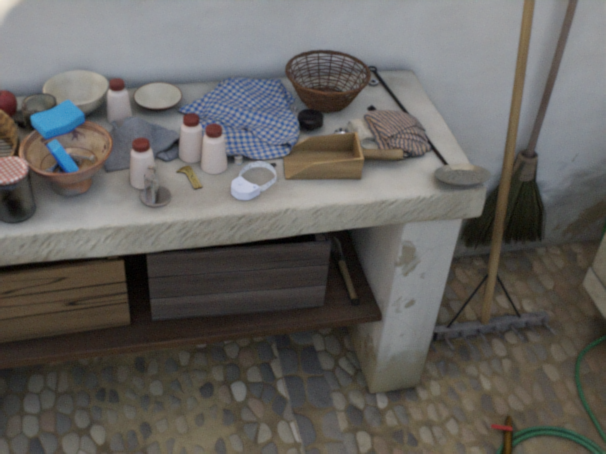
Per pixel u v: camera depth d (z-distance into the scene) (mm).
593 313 2683
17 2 1897
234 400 2329
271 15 2079
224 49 2113
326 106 2027
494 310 2668
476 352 2524
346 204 1794
